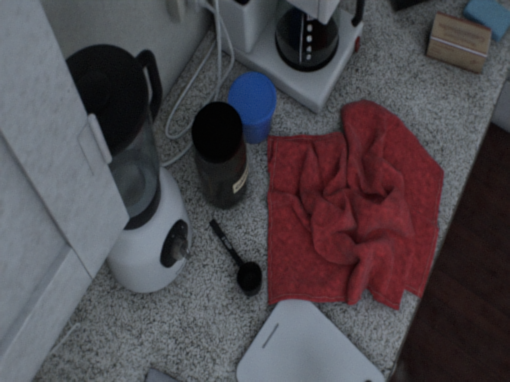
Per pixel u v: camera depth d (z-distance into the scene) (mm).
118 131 766
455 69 1237
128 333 1048
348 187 1124
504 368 1919
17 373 502
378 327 1039
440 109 1201
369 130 1167
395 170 1084
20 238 451
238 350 1031
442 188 1135
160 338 1043
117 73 799
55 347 1001
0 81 363
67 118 436
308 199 1082
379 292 1030
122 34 1016
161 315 1059
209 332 1044
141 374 1021
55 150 437
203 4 1088
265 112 1124
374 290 1038
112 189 532
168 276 1050
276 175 1143
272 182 1142
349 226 1052
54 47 395
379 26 1284
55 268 502
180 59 1234
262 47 1222
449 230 2103
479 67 1213
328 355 1005
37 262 482
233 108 1036
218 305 1062
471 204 2138
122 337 1046
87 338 1047
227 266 1089
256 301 1063
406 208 1060
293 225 1110
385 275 1030
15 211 433
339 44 1219
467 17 1276
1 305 460
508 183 2165
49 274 500
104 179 514
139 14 1040
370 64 1248
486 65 1238
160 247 983
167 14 1123
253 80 1152
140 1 1028
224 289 1073
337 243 1045
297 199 1108
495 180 2171
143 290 1053
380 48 1262
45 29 381
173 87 1241
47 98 408
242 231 1114
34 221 459
